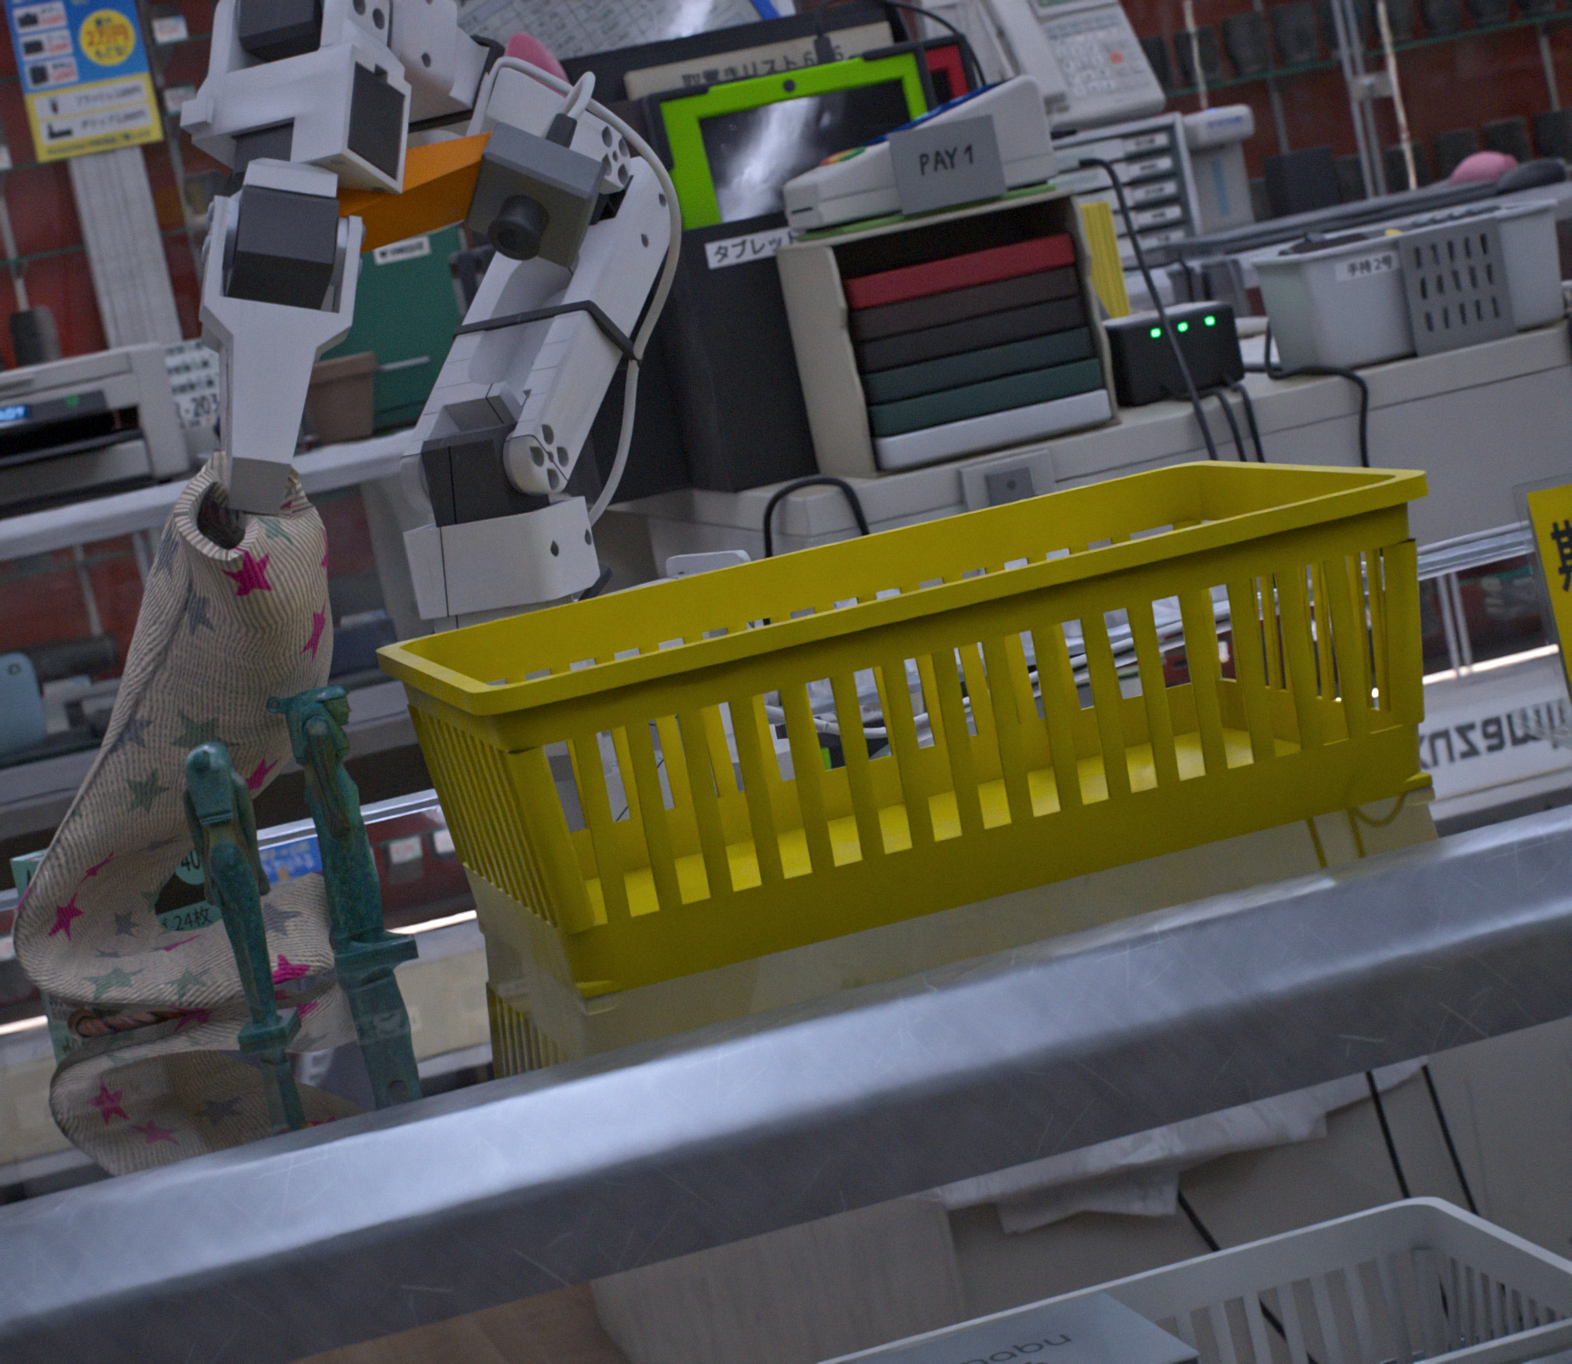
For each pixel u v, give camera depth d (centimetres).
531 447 123.1
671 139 266.8
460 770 110.1
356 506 713.3
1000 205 252.3
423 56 120.3
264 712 114.5
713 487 269.5
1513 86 764.1
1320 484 112.2
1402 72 758.2
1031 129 256.0
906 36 287.5
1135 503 122.4
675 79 283.2
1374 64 756.7
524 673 117.8
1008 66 521.4
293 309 113.5
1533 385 259.9
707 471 270.0
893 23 289.9
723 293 262.8
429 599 124.9
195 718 114.1
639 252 129.7
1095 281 293.8
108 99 655.1
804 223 256.9
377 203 116.8
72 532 452.8
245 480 112.8
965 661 121.0
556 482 124.0
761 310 263.5
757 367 263.7
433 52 120.4
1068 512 121.9
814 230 260.2
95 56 654.2
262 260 113.3
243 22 118.8
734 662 101.3
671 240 124.6
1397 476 106.3
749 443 263.9
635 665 100.2
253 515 112.5
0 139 661.9
